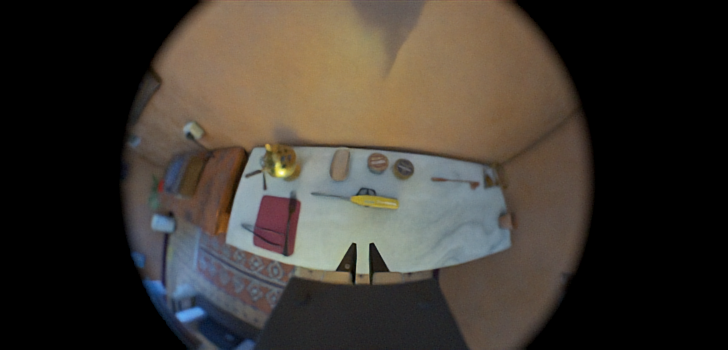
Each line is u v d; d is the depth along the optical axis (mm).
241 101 256
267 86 233
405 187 405
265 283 835
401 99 273
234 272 825
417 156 454
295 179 403
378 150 458
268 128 375
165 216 769
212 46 96
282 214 357
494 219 357
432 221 362
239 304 691
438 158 455
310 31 137
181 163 328
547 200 195
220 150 456
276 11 90
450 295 627
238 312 646
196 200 348
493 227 345
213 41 88
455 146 404
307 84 244
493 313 263
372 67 207
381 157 413
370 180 411
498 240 322
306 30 134
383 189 400
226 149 457
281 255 311
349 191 395
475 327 308
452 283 656
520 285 209
